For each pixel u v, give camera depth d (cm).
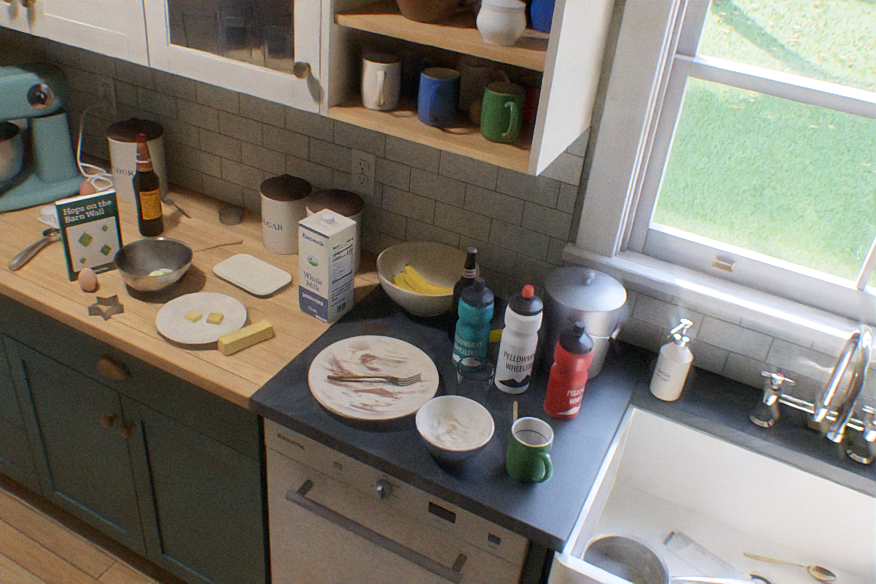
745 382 171.5
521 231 181.0
